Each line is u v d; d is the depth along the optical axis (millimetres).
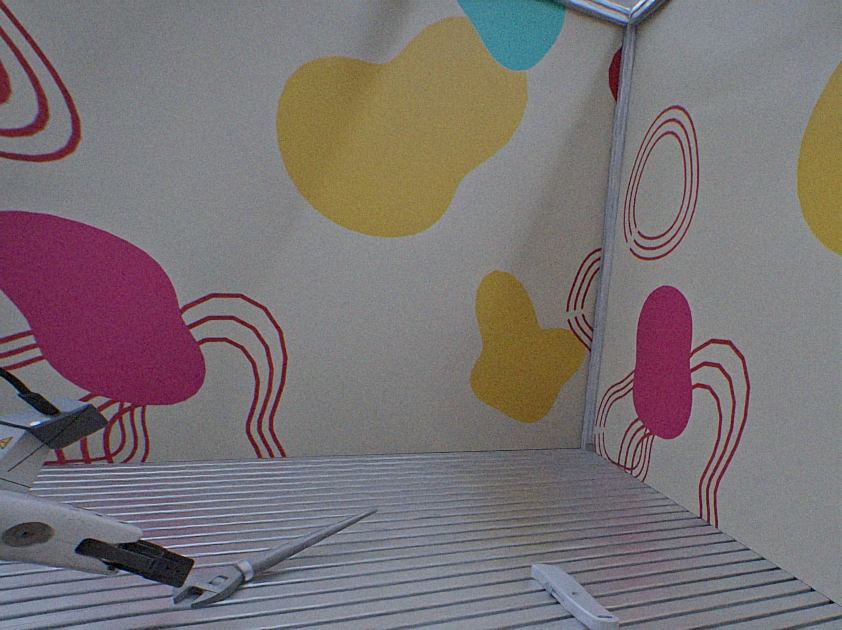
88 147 873
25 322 906
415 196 1059
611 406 1282
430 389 1195
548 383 1302
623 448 1243
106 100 867
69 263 899
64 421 471
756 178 835
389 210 1049
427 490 1016
